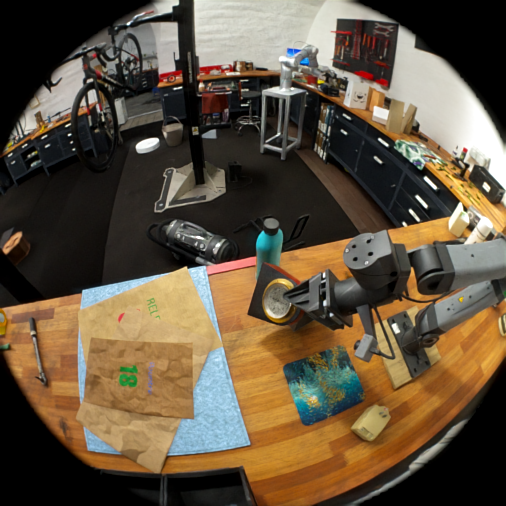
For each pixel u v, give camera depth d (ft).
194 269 2.248
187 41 4.013
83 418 1.228
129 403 1.406
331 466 1.148
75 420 1.206
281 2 6.748
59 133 7.943
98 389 1.428
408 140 4.914
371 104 6.156
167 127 9.644
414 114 4.699
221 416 1.429
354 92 5.840
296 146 9.494
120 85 4.631
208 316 1.945
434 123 5.174
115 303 1.969
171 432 1.305
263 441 1.319
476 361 1.502
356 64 7.270
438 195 4.156
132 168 8.727
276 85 12.629
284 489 1.044
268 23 8.367
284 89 7.128
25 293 2.995
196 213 6.855
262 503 0.960
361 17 5.381
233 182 7.853
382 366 1.652
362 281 1.025
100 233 6.355
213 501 0.732
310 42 9.583
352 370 1.650
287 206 7.099
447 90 4.040
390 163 5.470
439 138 5.226
